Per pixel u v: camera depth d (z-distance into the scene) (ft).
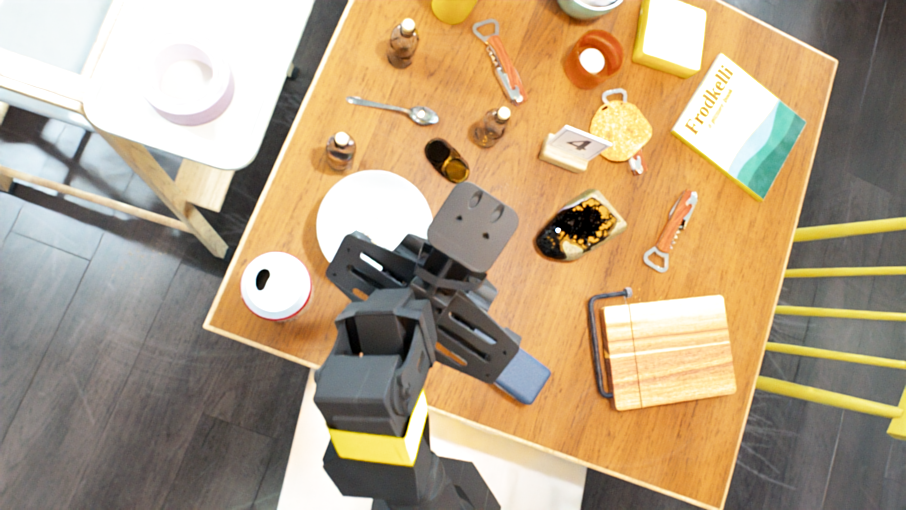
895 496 5.961
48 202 4.730
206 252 4.927
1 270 4.602
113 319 4.721
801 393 3.529
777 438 5.773
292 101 5.228
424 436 1.325
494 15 3.049
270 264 2.220
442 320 1.442
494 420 2.790
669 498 5.473
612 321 2.896
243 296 2.216
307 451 3.025
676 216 3.060
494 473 3.202
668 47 3.107
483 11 3.039
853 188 6.323
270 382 4.902
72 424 4.569
